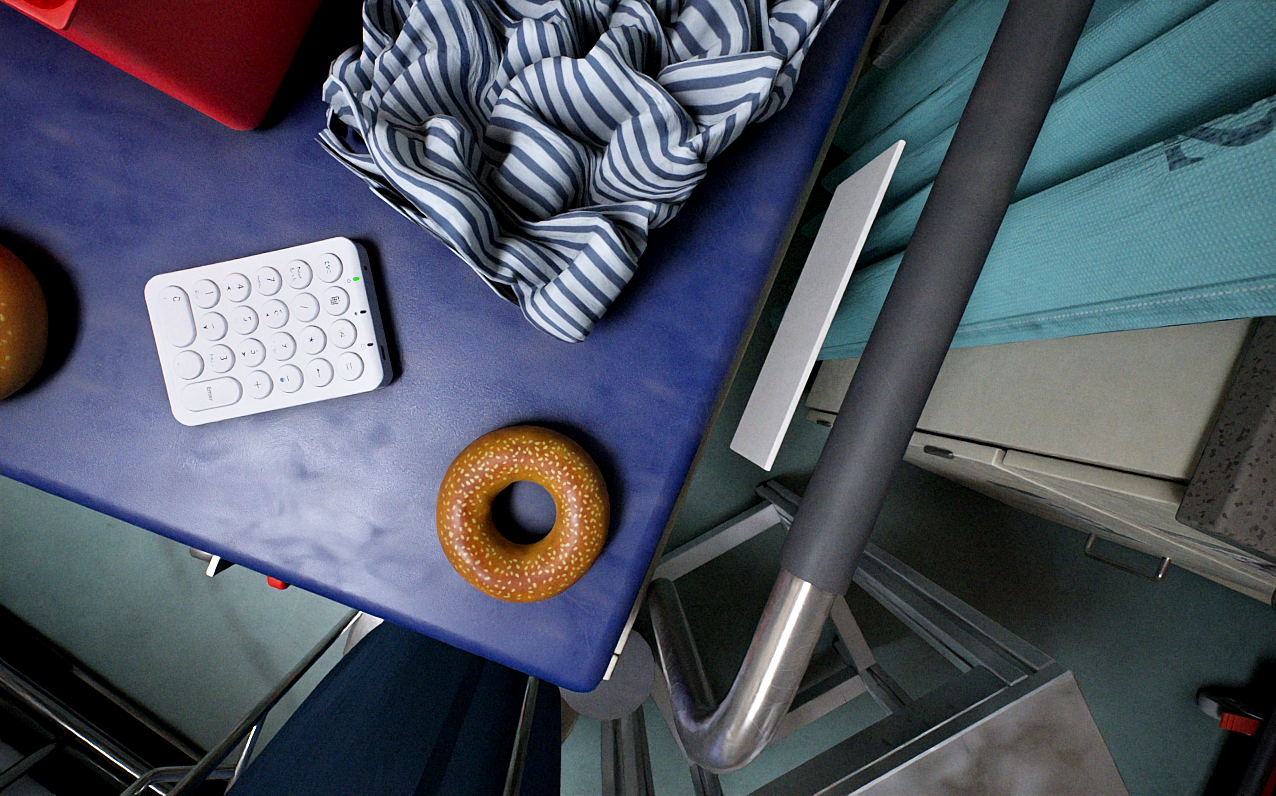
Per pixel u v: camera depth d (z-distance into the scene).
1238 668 1.287
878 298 0.530
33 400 0.359
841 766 0.467
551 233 0.294
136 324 0.360
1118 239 0.296
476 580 0.345
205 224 0.360
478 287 0.371
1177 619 1.273
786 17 0.307
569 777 1.213
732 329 0.383
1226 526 0.354
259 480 0.369
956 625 0.546
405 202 0.295
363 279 0.351
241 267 0.353
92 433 0.362
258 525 0.370
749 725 0.250
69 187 0.354
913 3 0.410
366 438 0.372
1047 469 0.522
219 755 0.582
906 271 0.249
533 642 0.384
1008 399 0.586
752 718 0.249
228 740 0.601
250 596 1.158
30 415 0.359
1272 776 1.117
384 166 0.256
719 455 1.198
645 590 0.475
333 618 1.170
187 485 0.367
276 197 0.361
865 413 0.244
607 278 0.288
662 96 0.269
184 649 1.156
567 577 0.351
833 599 0.251
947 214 0.242
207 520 0.369
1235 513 0.353
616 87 0.276
